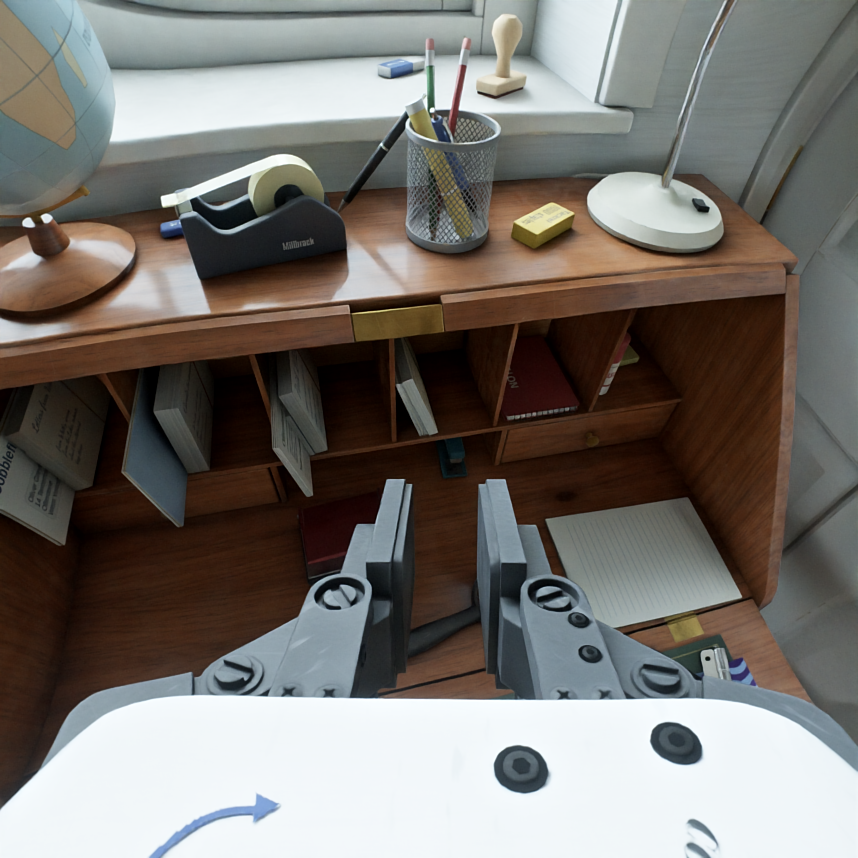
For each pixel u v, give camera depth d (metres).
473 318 0.451
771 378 0.553
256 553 0.632
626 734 0.058
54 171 0.331
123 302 0.416
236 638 0.567
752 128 0.625
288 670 0.078
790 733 0.058
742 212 0.570
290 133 0.492
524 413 0.664
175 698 0.064
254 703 0.064
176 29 0.576
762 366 0.563
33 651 0.495
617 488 0.717
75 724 0.076
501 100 0.547
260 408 0.664
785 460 0.561
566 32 0.586
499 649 0.104
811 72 0.584
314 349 0.695
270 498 0.665
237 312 0.415
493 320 0.455
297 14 0.611
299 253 0.459
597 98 0.559
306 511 0.618
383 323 0.436
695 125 0.607
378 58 0.637
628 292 0.476
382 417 0.664
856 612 0.708
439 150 0.412
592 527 0.670
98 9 0.558
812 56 0.579
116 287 0.429
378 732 0.059
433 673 0.553
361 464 0.724
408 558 0.120
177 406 0.517
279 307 0.421
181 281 0.437
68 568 0.586
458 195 0.441
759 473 0.590
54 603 0.543
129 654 0.547
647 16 0.489
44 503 0.519
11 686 0.465
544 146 0.592
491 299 0.451
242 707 0.063
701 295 0.493
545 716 0.062
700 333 0.656
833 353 0.671
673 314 0.702
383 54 0.648
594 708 0.063
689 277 0.486
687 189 0.547
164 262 0.454
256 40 0.601
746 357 0.585
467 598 0.607
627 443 0.770
